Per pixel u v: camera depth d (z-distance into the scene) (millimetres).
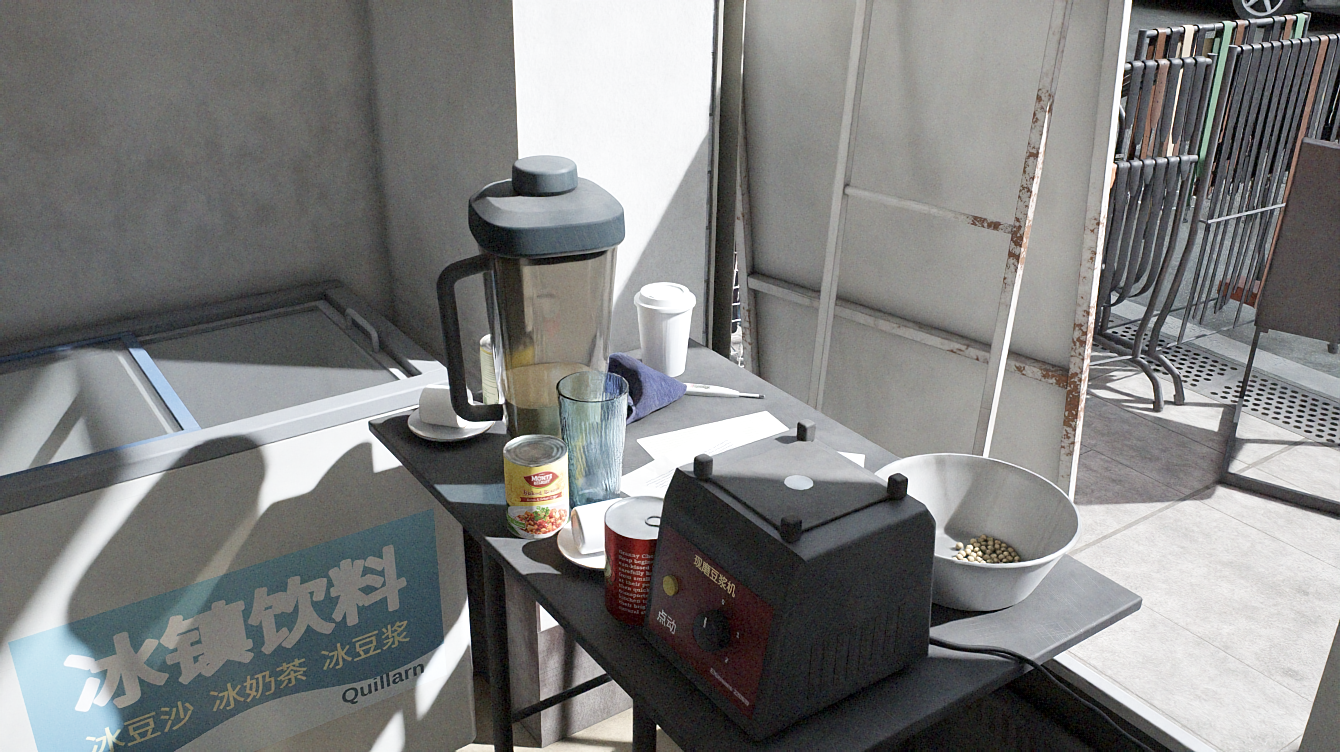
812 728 1124
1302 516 3053
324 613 1872
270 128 2087
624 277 1954
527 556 1375
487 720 2309
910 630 1163
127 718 1738
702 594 1134
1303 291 2980
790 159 2218
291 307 2151
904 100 1991
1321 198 2819
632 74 1821
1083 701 1191
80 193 1946
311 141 2138
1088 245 1856
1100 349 4002
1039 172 1770
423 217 2113
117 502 1612
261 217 2135
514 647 2238
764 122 2220
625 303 1975
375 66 2133
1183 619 2646
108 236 1995
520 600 2158
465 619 2051
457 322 1442
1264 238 3655
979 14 1829
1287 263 2958
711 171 1980
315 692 1917
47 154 1897
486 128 1824
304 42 2068
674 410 1721
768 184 2284
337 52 2107
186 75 1975
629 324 1996
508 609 2217
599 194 1410
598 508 1359
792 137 2191
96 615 1653
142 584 1676
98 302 2024
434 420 1631
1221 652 2543
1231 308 4365
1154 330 3643
